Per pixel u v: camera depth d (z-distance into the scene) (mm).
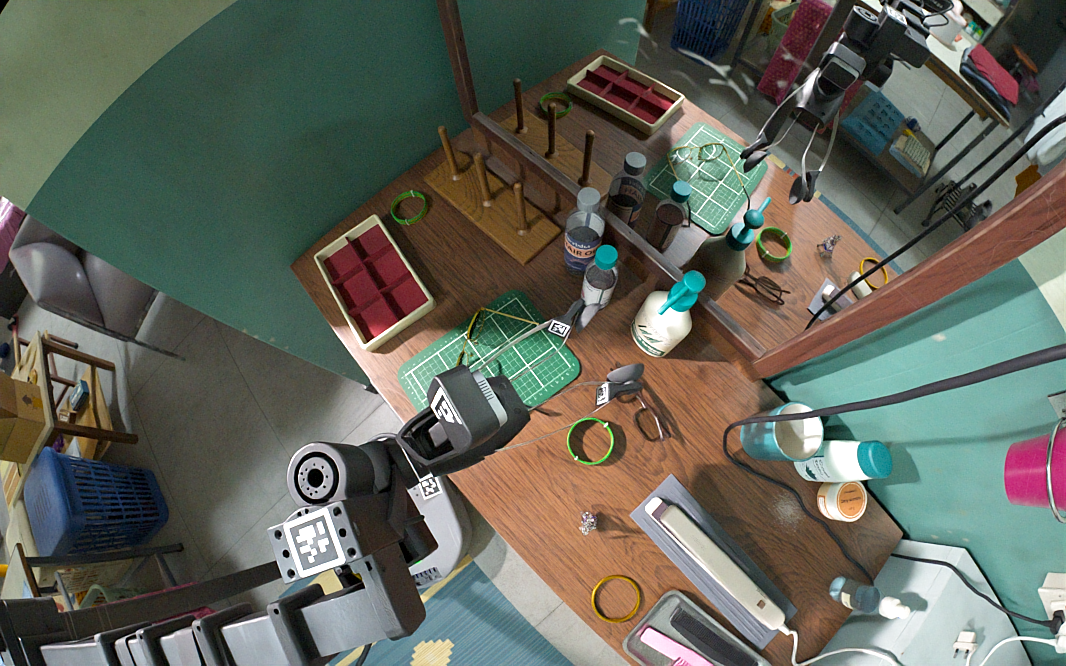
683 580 489
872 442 381
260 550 1162
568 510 523
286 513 1204
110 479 985
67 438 1145
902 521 495
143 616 321
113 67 233
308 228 634
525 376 577
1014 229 146
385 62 505
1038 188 120
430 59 555
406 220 650
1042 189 117
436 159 707
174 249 452
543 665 1053
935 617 341
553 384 572
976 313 235
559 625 1095
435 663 1056
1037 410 211
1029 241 140
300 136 496
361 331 601
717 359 581
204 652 156
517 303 611
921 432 366
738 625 463
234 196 480
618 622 471
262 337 725
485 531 1188
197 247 483
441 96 632
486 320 604
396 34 479
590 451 547
